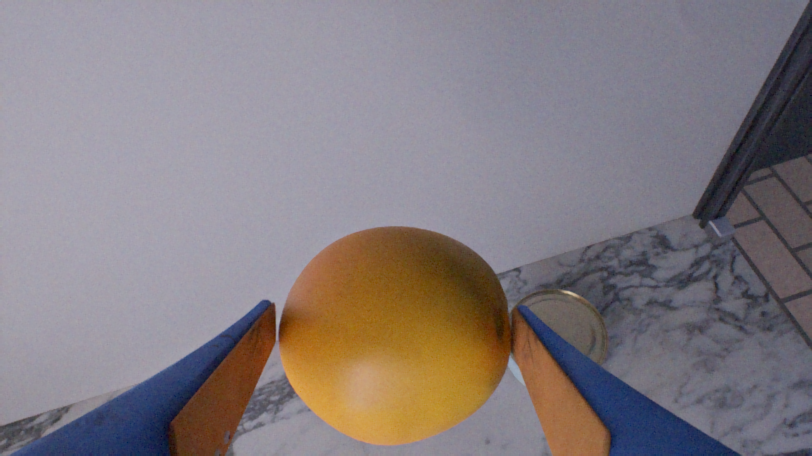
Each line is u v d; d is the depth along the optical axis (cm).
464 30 32.1
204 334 50.6
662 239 57.5
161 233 38.5
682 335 52.1
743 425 47.5
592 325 49.6
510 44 33.8
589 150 44.7
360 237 16.3
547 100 38.7
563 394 11.8
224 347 12.8
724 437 47.2
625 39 36.2
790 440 46.6
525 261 56.7
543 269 56.9
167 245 39.6
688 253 56.4
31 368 47.2
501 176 44.2
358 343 14.3
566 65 36.5
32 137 29.8
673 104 43.0
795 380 49.0
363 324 14.4
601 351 48.3
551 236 54.1
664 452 8.7
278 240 42.7
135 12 26.1
